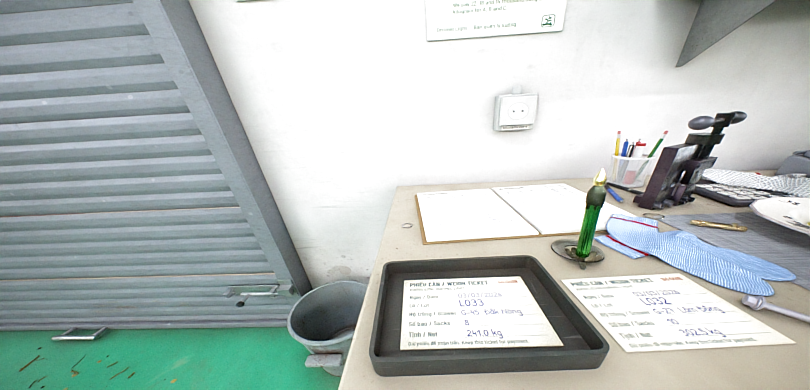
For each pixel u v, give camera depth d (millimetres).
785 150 694
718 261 330
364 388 210
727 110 645
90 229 827
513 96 609
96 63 587
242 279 912
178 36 524
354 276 992
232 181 693
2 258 907
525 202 553
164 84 605
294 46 597
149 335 1028
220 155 655
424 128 688
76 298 995
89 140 677
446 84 630
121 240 847
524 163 733
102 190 752
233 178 688
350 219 851
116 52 571
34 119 658
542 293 297
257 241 828
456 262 339
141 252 872
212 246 844
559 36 573
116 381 850
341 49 597
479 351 232
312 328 873
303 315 837
